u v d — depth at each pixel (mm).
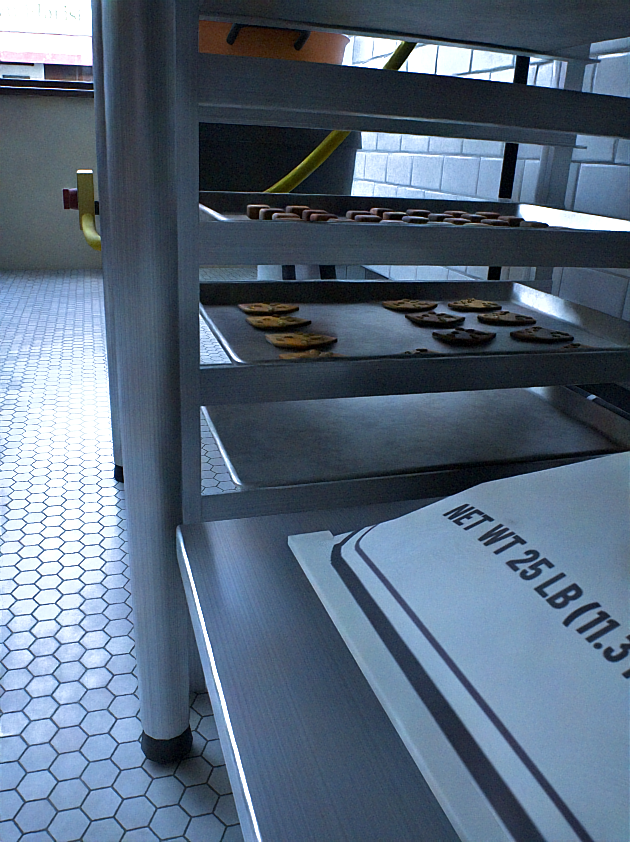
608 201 984
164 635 472
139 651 482
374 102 464
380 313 814
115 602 708
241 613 349
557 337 723
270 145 1088
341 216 820
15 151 2327
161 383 405
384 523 312
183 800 493
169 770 517
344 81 453
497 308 862
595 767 182
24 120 2299
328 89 452
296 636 335
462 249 525
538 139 879
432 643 244
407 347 676
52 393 1281
